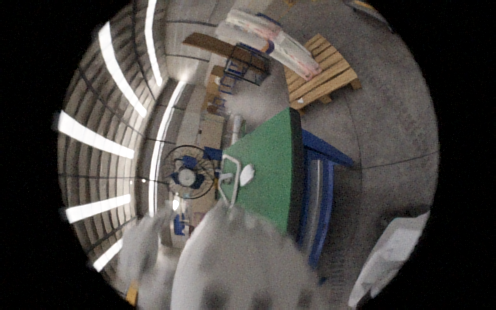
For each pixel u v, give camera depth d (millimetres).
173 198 12837
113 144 5349
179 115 15231
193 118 7805
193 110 16282
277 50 651
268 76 2012
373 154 432
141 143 11266
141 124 10384
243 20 487
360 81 475
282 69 1574
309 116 1042
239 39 567
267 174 268
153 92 11153
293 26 1240
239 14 420
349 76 482
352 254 314
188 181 396
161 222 61
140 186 10690
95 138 2646
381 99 330
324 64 689
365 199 426
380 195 322
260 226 89
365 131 500
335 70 593
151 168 12074
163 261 6586
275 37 662
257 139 344
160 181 12377
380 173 360
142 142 11685
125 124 6983
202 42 1288
